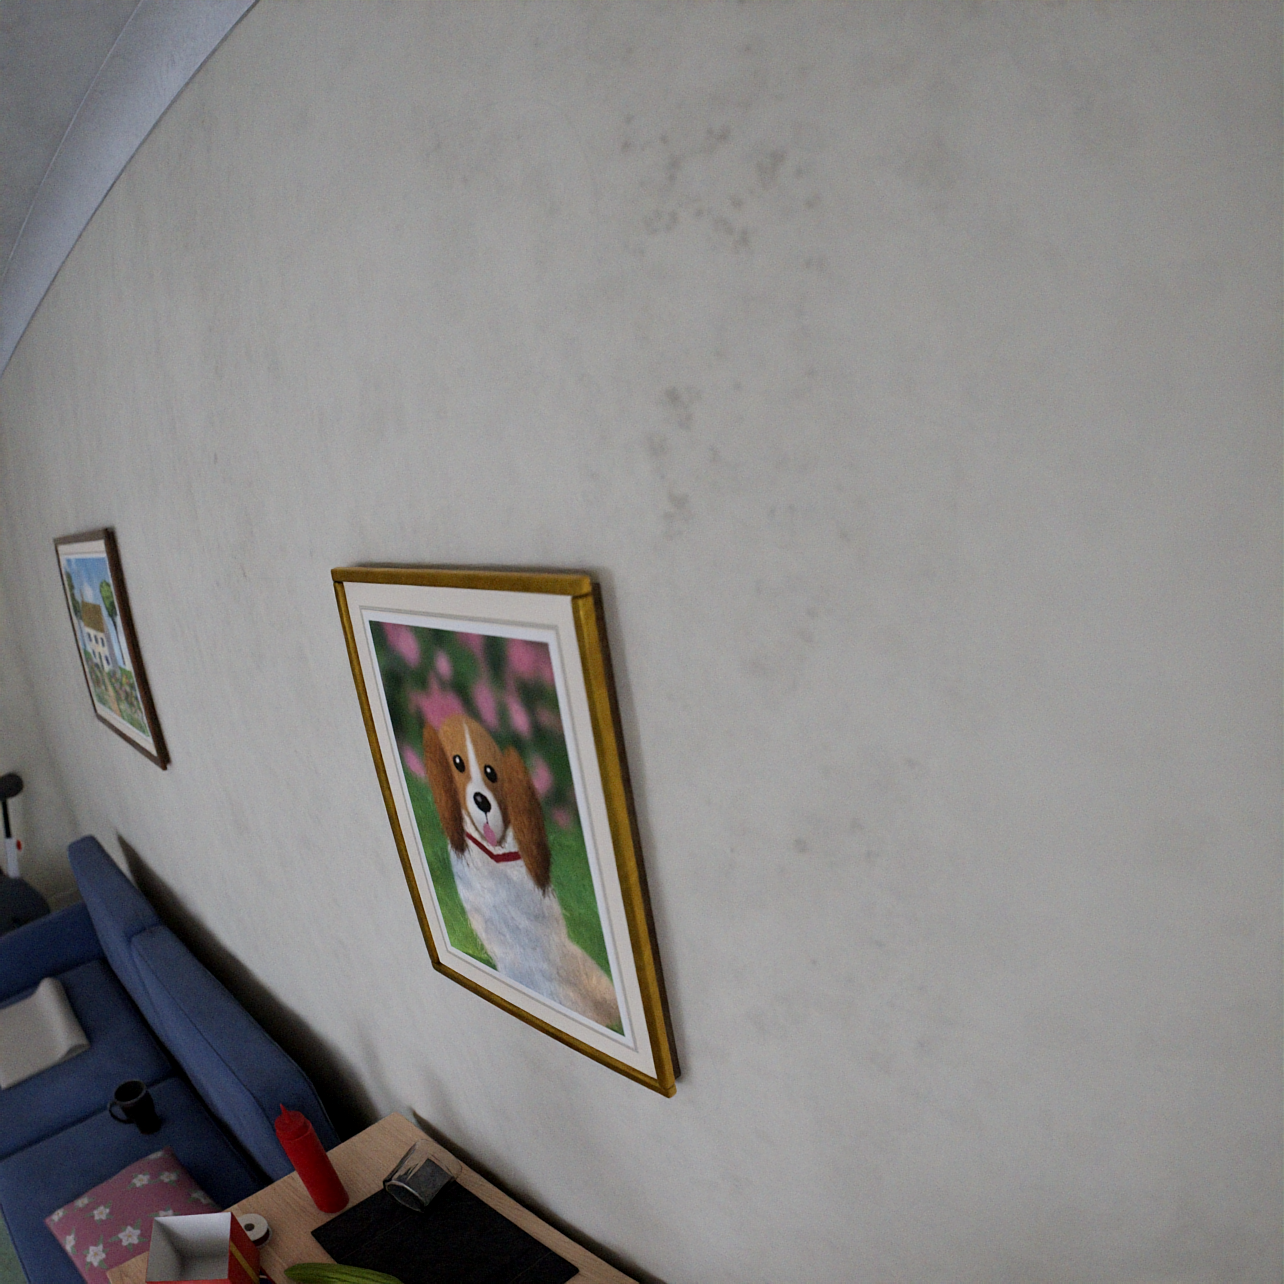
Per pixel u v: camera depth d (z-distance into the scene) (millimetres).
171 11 774
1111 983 449
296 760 1123
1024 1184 529
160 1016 1870
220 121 839
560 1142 977
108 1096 1835
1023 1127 518
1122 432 369
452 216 619
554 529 645
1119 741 414
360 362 755
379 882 1057
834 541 495
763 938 630
